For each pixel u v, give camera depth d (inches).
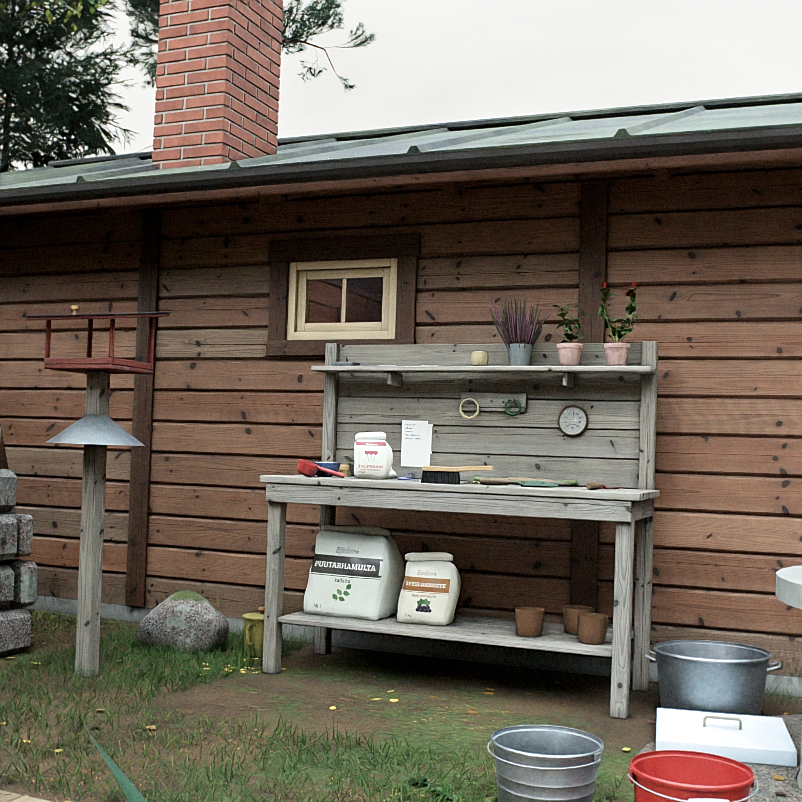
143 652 174.23
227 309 210.98
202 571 210.34
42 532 226.47
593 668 179.38
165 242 217.60
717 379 173.77
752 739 132.37
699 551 174.06
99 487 165.95
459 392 183.33
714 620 172.08
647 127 178.80
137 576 215.40
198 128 221.23
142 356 217.49
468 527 189.27
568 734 105.04
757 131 149.71
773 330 170.69
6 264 234.05
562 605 181.99
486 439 181.08
